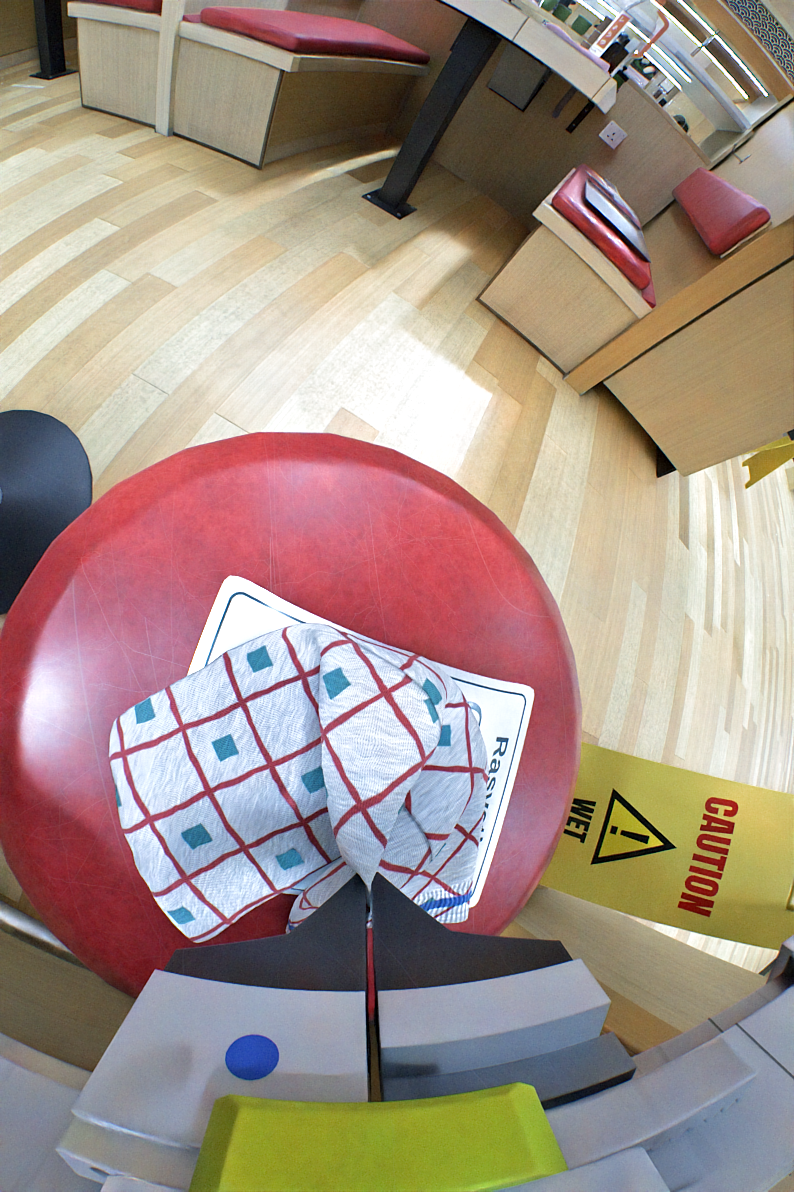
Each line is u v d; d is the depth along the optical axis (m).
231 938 0.119
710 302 0.640
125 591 0.130
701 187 0.653
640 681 0.988
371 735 0.105
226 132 0.607
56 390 0.465
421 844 0.110
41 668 0.109
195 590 0.143
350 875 0.108
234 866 0.111
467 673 0.177
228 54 0.388
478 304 0.974
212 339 0.608
